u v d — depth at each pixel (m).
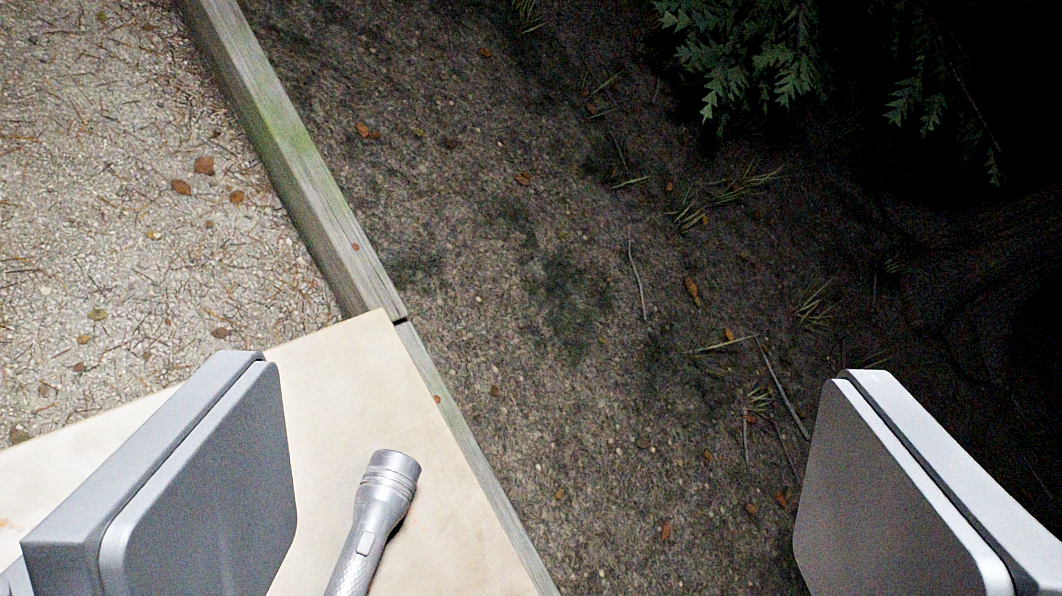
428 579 0.578
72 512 0.061
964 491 0.065
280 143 1.697
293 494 0.102
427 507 0.604
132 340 1.413
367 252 1.713
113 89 1.616
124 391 1.368
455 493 0.626
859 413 0.081
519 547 1.629
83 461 0.468
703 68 2.464
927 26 2.429
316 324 1.676
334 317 1.712
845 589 0.083
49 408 1.281
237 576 0.083
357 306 1.683
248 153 1.763
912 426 0.076
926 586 0.066
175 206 1.589
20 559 0.067
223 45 1.726
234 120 1.778
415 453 0.619
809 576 0.095
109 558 0.060
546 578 1.638
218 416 0.078
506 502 1.659
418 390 0.647
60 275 1.385
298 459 0.556
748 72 2.641
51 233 1.408
